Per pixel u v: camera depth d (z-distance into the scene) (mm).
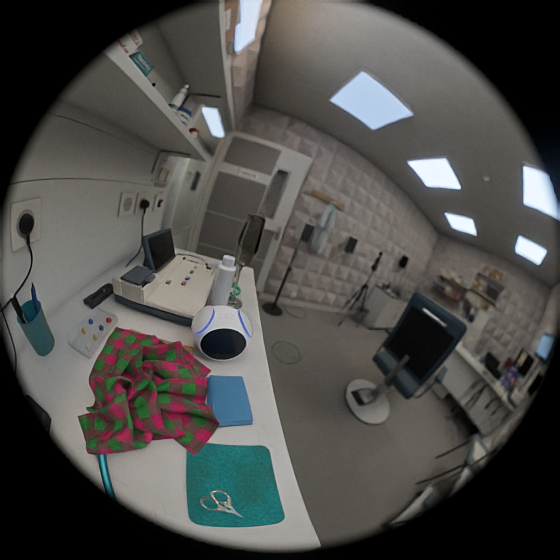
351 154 1788
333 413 931
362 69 403
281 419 814
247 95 988
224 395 213
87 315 172
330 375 1357
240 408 200
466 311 1751
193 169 3271
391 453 490
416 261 2857
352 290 2684
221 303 411
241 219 1760
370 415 901
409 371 710
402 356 792
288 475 102
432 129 609
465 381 748
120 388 110
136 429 83
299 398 1030
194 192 4094
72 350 98
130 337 218
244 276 740
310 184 1852
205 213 1656
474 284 1597
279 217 1831
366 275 2637
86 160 117
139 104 99
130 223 420
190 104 375
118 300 267
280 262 2209
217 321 258
